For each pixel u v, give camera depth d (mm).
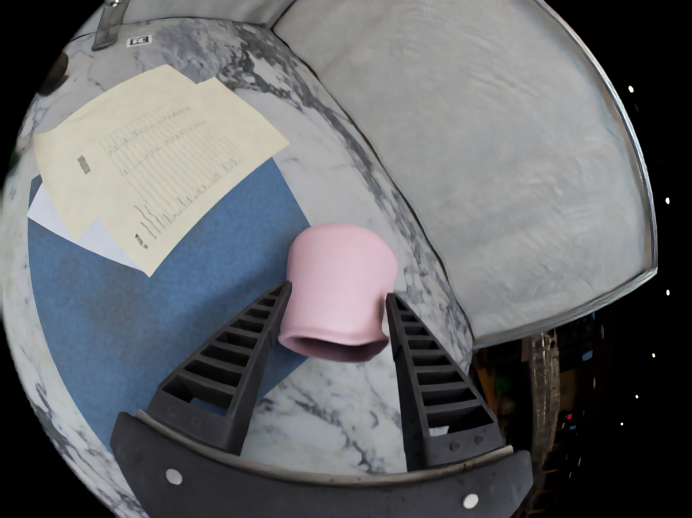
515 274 449
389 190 517
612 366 2993
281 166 321
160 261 168
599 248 277
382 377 306
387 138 521
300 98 426
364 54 424
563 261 357
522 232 422
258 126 310
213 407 153
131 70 155
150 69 185
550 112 258
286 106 382
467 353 528
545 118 274
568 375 4634
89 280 107
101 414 67
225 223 231
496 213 437
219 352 86
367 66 439
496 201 428
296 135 369
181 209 197
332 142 435
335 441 217
